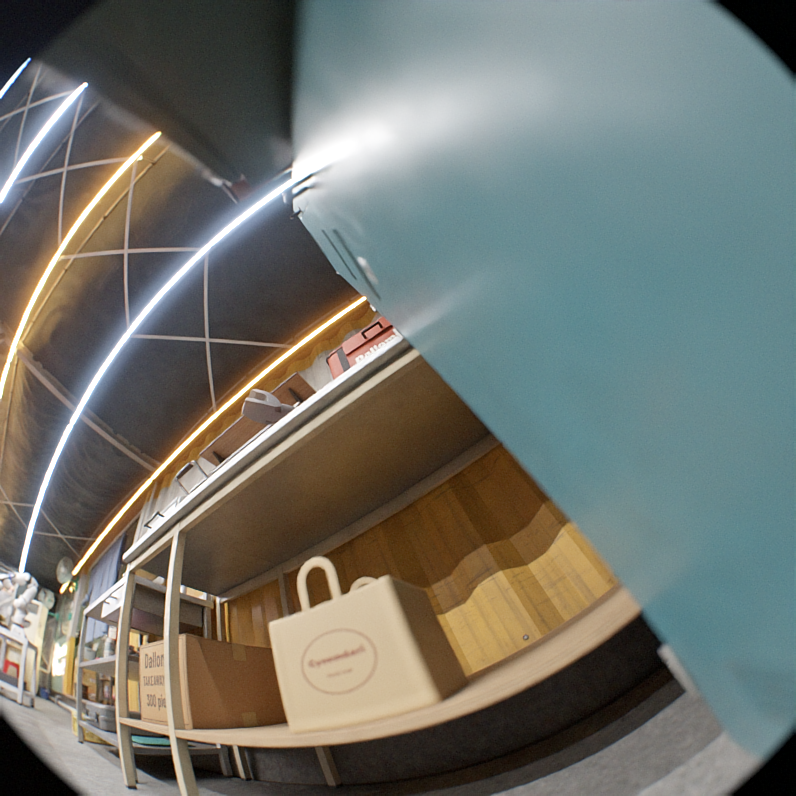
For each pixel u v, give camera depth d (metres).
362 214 0.211
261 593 0.976
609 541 0.152
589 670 0.399
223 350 2.245
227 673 0.464
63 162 0.681
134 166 0.998
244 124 0.141
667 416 0.059
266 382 2.290
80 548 2.788
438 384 0.738
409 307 0.312
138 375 1.963
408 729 0.186
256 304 2.130
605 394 0.085
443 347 0.290
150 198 1.289
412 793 0.249
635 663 0.352
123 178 1.127
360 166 0.136
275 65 0.086
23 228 0.723
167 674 0.318
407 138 0.080
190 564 0.802
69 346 1.415
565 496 0.200
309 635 0.332
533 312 0.098
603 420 0.095
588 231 0.051
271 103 0.133
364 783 0.342
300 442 0.630
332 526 0.925
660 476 0.074
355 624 0.327
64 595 2.486
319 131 0.140
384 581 0.360
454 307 0.177
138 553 0.683
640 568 0.120
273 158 0.278
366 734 0.191
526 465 0.270
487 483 0.910
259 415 0.912
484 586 0.669
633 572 0.133
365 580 0.526
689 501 0.062
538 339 0.108
